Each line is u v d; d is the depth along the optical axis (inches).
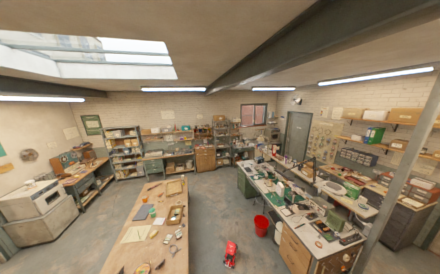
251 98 188.00
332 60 53.56
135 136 151.90
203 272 73.61
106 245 89.36
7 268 78.24
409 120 75.90
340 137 111.50
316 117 140.30
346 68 68.94
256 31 29.27
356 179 98.97
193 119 175.28
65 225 100.10
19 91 68.09
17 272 76.19
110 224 105.00
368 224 56.16
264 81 107.08
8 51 49.58
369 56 49.80
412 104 79.78
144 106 155.91
